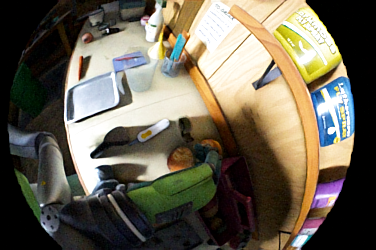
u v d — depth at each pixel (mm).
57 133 763
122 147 333
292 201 167
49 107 744
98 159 292
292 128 185
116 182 269
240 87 309
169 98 436
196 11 281
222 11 204
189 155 341
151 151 362
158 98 421
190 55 455
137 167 332
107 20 453
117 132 288
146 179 330
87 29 380
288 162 206
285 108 194
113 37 429
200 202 96
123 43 438
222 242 242
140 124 374
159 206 73
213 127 466
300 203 126
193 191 92
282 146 224
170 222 302
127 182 306
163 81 448
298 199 142
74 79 311
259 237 305
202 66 422
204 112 471
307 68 54
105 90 355
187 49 453
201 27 316
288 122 194
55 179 51
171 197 81
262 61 204
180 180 89
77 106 299
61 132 797
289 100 176
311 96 82
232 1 151
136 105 386
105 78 364
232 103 364
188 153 345
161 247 240
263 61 202
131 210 58
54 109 789
